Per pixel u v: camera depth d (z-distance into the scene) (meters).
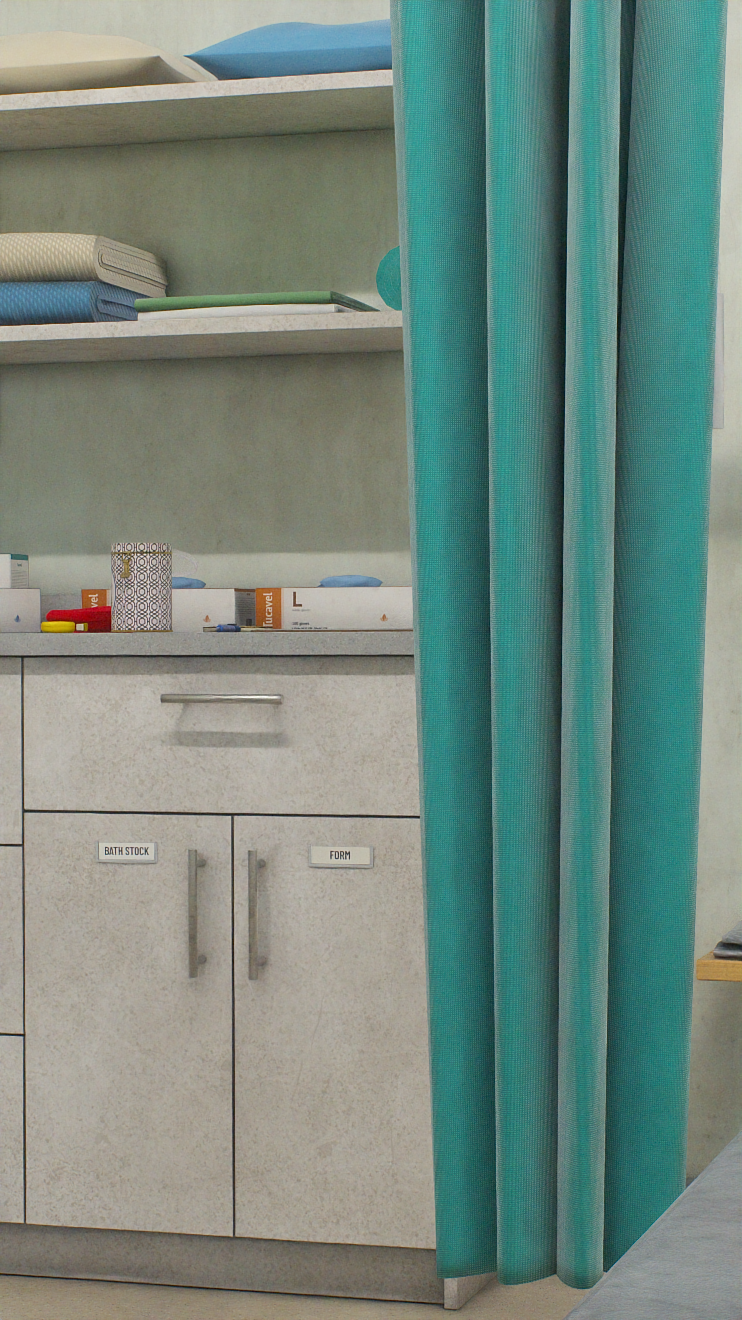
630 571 2.862
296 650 3.583
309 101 3.882
